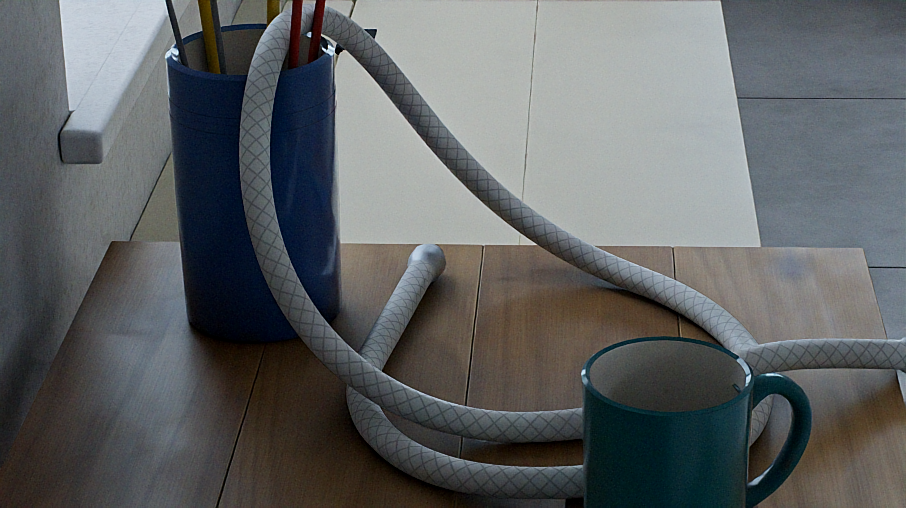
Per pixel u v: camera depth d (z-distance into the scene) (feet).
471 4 7.365
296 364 4.350
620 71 6.745
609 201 5.828
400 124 6.364
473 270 4.739
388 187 5.937
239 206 4.301
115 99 5.070
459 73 6.750
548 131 6.296
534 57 6.876
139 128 5.789
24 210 4.612
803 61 11.325
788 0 12.241
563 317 4.524
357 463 3.992
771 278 4.680
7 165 4.473
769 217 9.516
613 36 7.045
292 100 4.239
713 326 4.390
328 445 4.053
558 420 4.023
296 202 4.324
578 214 5.753
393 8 7.338
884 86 10.972
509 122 6.366
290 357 4.378
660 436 3.460
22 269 4.600
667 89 6.596
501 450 4.027
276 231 4.041
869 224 9.432
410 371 4.316
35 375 4.718
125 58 5.322
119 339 4.462
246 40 4.481
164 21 5.606
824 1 12.216
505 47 6.964
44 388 4.274
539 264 4.762
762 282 4.663
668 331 4.459
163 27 5.584
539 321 4.509
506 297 4.614
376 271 4.741
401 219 5.740
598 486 3.569
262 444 4.060
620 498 3.537
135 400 4.224
